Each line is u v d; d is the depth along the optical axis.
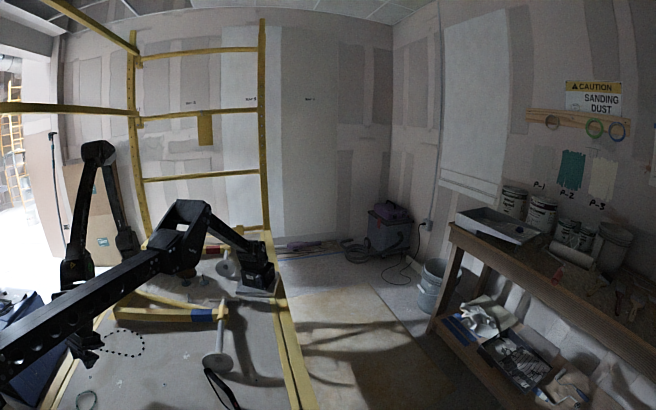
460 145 1.683
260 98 1.102
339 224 2.813
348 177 2.667
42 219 1.725
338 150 2.542
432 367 1.125
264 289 0.783
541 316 0.981
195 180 2.223
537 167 1.055
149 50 1.704
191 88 1.954
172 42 1.751
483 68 1.314
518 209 1.089
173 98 1.929
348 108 2.433
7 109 0.213
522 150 1.149
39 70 1.273
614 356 0.433
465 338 1.109
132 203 2.083
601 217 0.664
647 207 0.403
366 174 2.716
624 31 0.323
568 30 0.632
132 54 0.842
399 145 2.532
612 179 0.594
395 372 1.133
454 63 1.570
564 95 0.794
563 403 0.492
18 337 0.083
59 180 1.636
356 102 2.436
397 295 1.837
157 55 0.892
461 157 1.689
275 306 0.733
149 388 0.379
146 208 1.103
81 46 1.412
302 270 2.231
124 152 1.918
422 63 1.945
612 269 0.497
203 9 1.727
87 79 1.560
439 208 2.001
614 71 0.464
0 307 0.514
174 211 0.418
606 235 0.535
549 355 0.778
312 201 2.632
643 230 0.422
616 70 0.451
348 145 2.556
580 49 0.609
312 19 2.041
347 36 2.185
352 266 2.295
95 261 1.910
